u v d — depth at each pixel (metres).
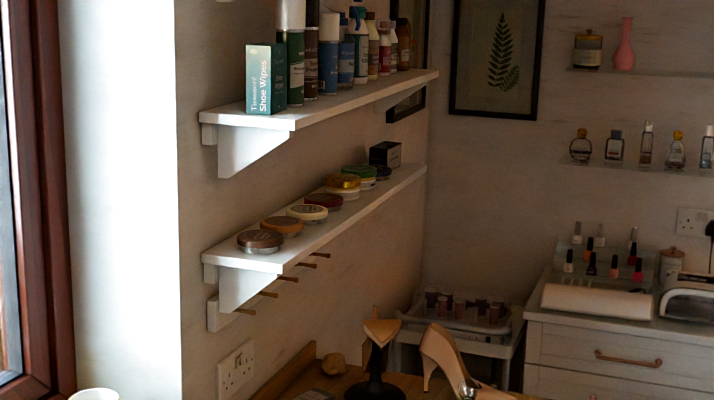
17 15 1.440
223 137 1.579
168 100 1.485
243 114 1.538
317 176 2.113
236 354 1.781
